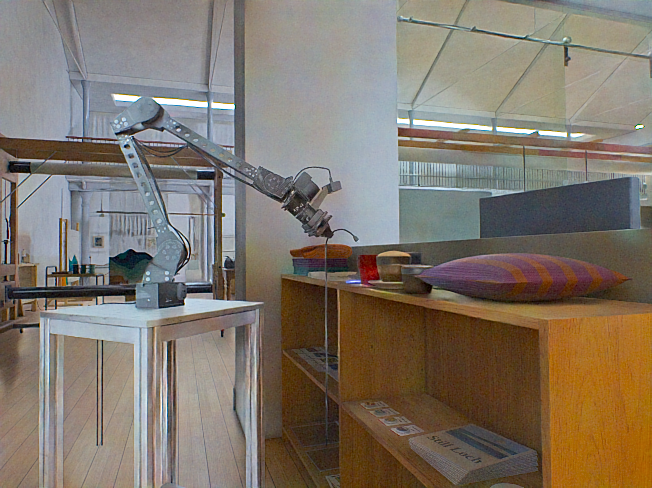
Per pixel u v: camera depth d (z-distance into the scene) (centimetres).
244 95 246.4
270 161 247.1
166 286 125.3
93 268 614.4
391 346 157.6
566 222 134.0
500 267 81.9
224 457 220.6
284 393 238.0
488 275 81.1
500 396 123.3
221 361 422.0
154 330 102.3
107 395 321.5
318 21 257.3
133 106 124.5
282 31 251.1
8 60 889.1
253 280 242.7
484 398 129.7
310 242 252.4
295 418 239.3
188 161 624.6
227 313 122.8
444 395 149.3
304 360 212.7
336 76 259.5
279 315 246.3
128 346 497.3
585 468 67.3
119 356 447.6
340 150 259.0
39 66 1086.4
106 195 1428.7
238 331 273.3
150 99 125.5
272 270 245.8
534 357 111.4
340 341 152.3
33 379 365.8
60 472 119.7
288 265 248.5
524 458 102.8
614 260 95.1
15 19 927.6
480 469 96.9
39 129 1085.5
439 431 116.8
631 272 91.6
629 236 91.9
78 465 213.6
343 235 258.1
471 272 86.4
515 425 117.8
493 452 104.1
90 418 275.9
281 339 239.2
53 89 1207.1
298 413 239.9
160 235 127.4
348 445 152.1
